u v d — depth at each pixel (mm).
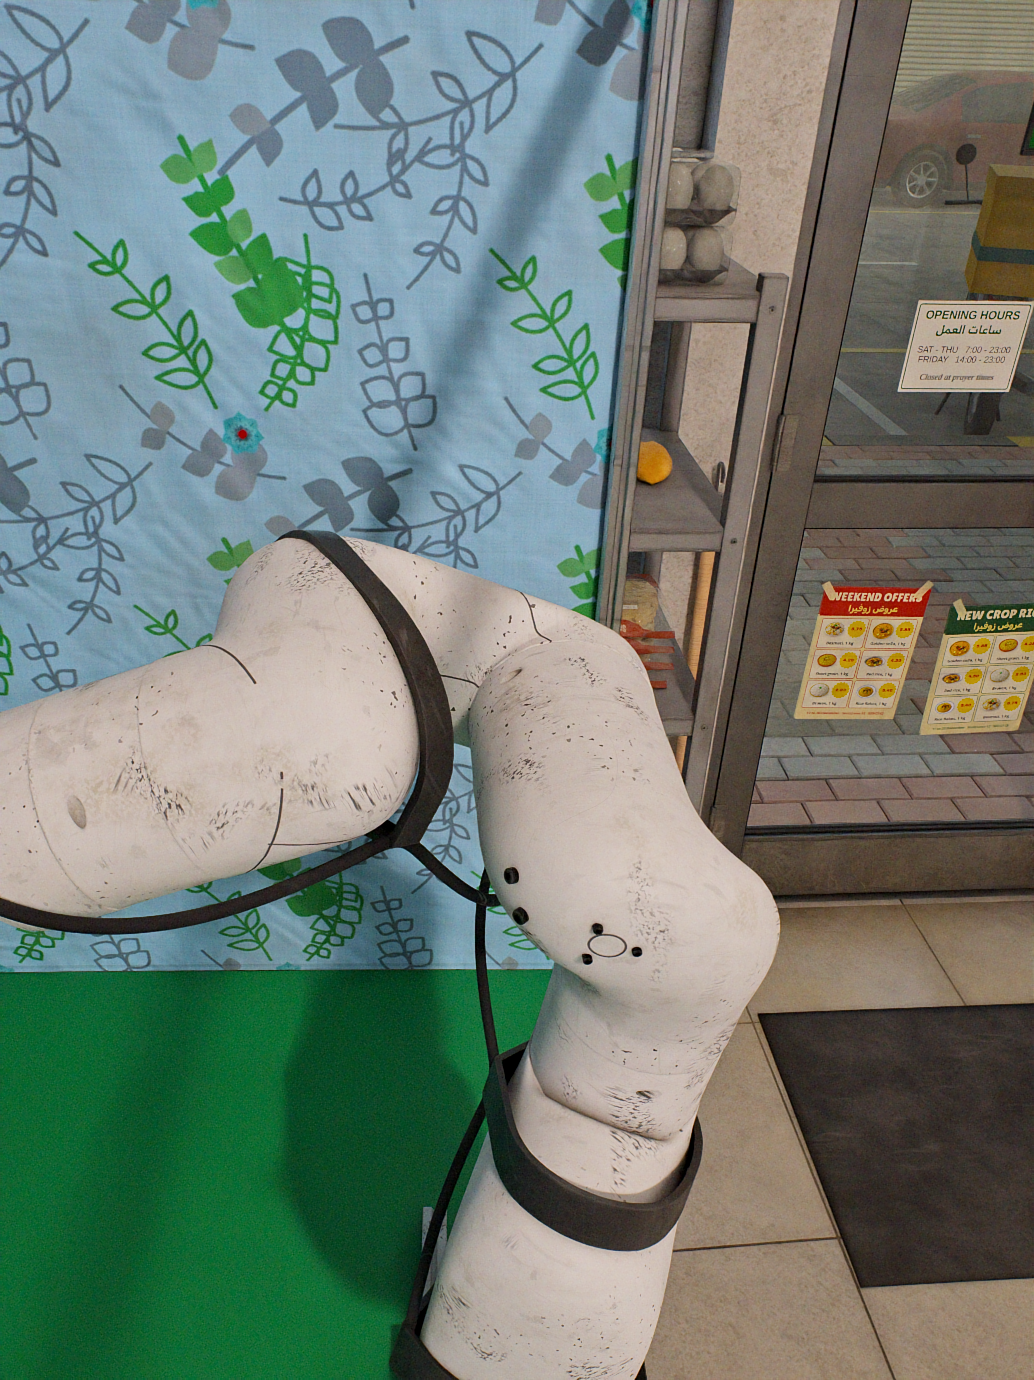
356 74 740
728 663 2160
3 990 1129
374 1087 1043
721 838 2394
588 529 917
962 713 2302
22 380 835
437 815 1068
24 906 370
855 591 2124
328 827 381
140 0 714
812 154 1665
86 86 738
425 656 404
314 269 802
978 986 2302
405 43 732
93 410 849
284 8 719
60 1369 823
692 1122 517
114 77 736
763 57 1592
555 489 898
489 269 807
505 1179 466
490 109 754
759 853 2427
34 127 749
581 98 753
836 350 1855
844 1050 2135
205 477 880
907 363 1898
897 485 1995
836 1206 1853
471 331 829
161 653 962
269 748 365
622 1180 471
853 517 2020
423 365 841
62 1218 922
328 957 1160
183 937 1136
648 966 395
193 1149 981
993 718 2316
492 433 871
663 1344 1655
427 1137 1000
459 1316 475
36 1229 914
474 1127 532
